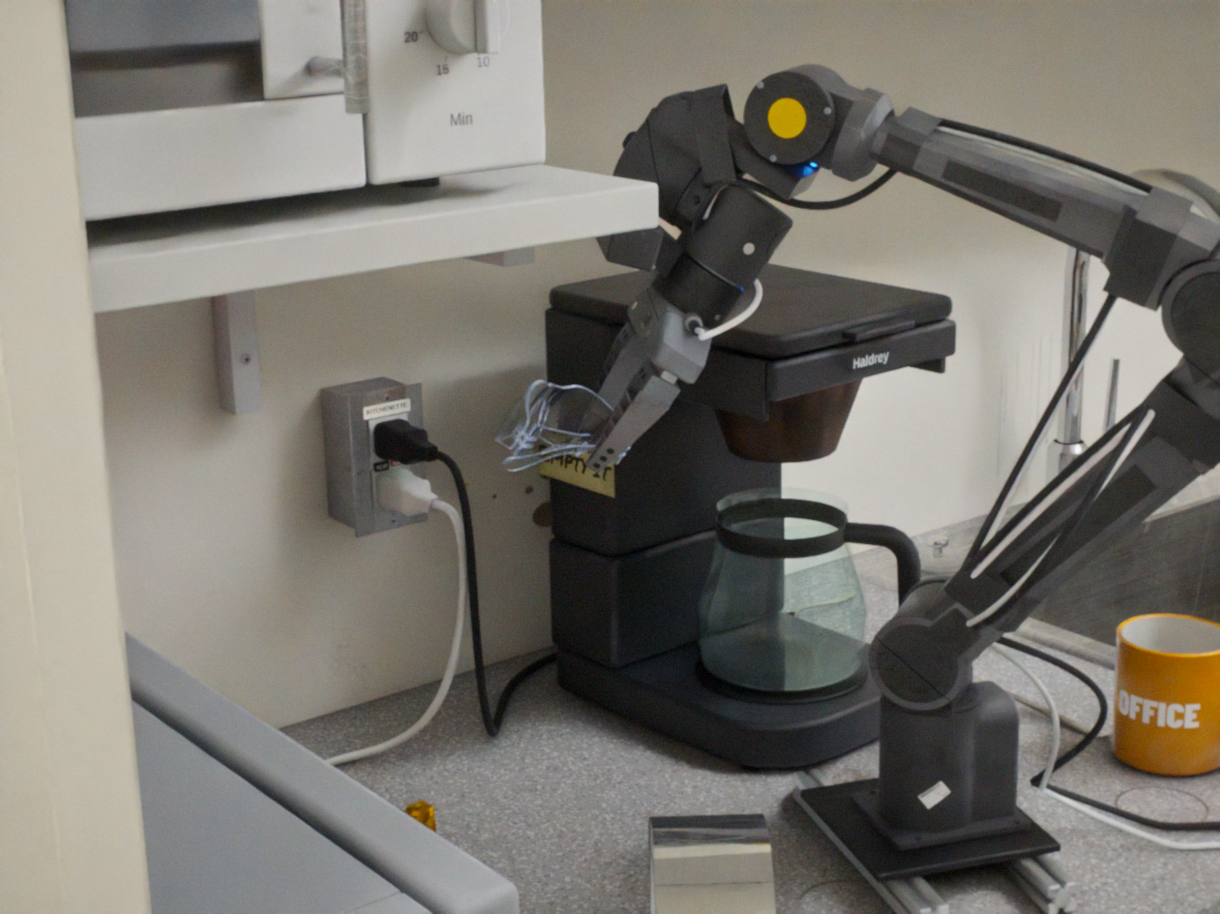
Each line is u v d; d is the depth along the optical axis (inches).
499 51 39.00
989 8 72.18
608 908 48.64
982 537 46.94
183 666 57.18
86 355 9.85
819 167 48.07
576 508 58.88
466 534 54.78
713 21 64.28
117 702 10.37
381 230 38.76
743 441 55.59
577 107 61.64
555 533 59.94
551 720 59.66
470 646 63.57
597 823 53.05
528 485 63.64
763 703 56.58
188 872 14.78
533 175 44.40
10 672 10.00
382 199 41.45
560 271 62.59
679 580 60.12
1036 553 46.74
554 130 61.28
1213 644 56.02
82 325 9.80
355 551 60.03
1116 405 76.90
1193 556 79.00
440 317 60.13
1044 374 78.63
